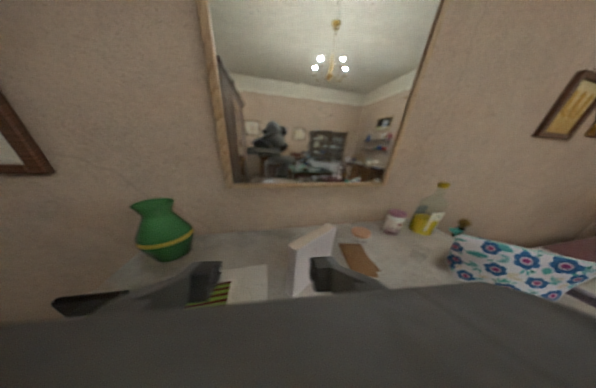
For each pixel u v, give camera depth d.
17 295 0.521
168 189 0.474
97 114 0.363
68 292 0.558
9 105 0.323
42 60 0.310
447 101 0.548
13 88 0.318
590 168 0.980
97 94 0.349
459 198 0.819
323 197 0.619
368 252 0.497
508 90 0.584
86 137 0.378
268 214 0.597
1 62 0.300
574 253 1.039
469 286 0.061
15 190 0.393
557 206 1.121
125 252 0.537
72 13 0.293
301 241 0.295
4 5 0.273
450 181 0.743
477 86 0.548
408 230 0.647
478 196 0.849
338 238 0.564
